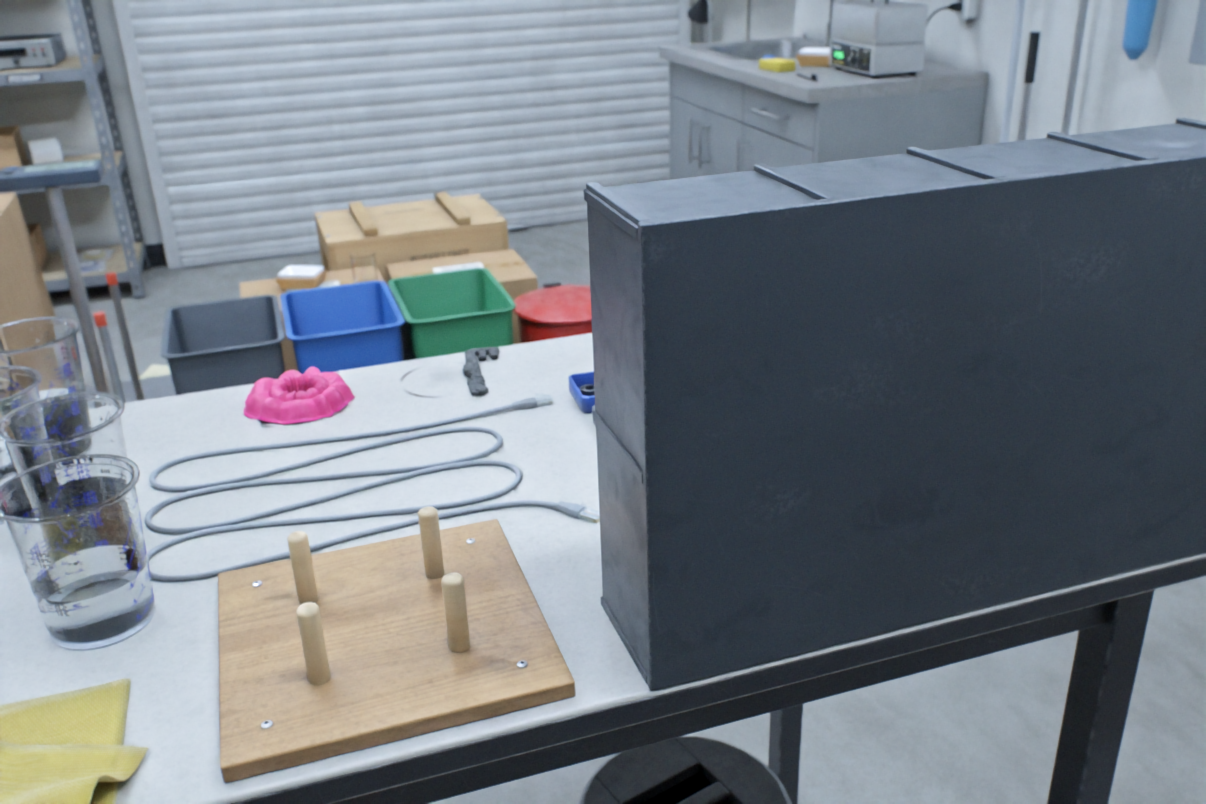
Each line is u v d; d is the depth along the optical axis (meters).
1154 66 2.704
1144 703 2.049
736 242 0.650
